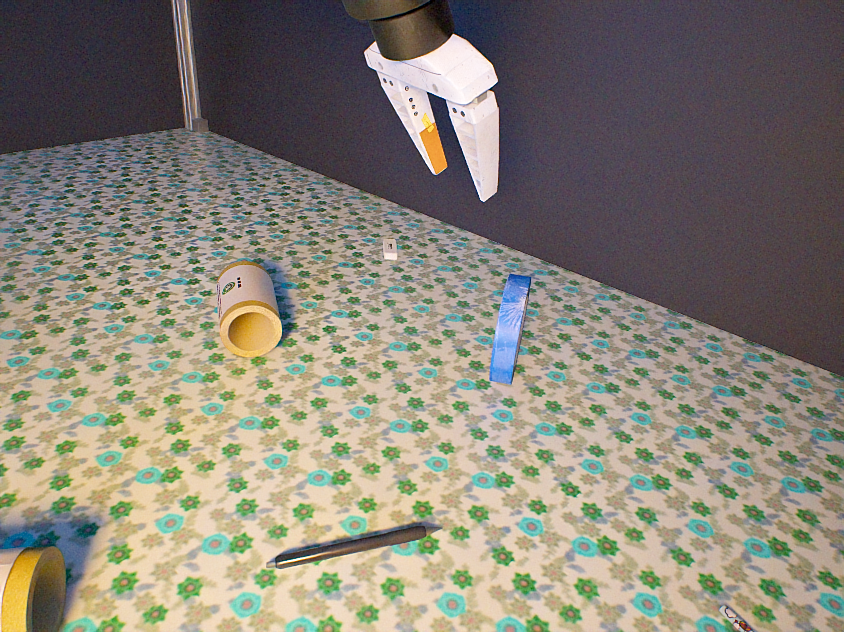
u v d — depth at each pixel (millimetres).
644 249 893
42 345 719
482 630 453
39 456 570
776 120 732
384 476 578
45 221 1016
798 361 800
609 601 480
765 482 605
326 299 856
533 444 629
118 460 573
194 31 1446
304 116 1288
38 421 610
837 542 546
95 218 1040
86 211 1062
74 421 613
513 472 593
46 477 549
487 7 932
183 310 806
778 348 815
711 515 563
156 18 1410
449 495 563
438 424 646
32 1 1229
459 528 531
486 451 616
